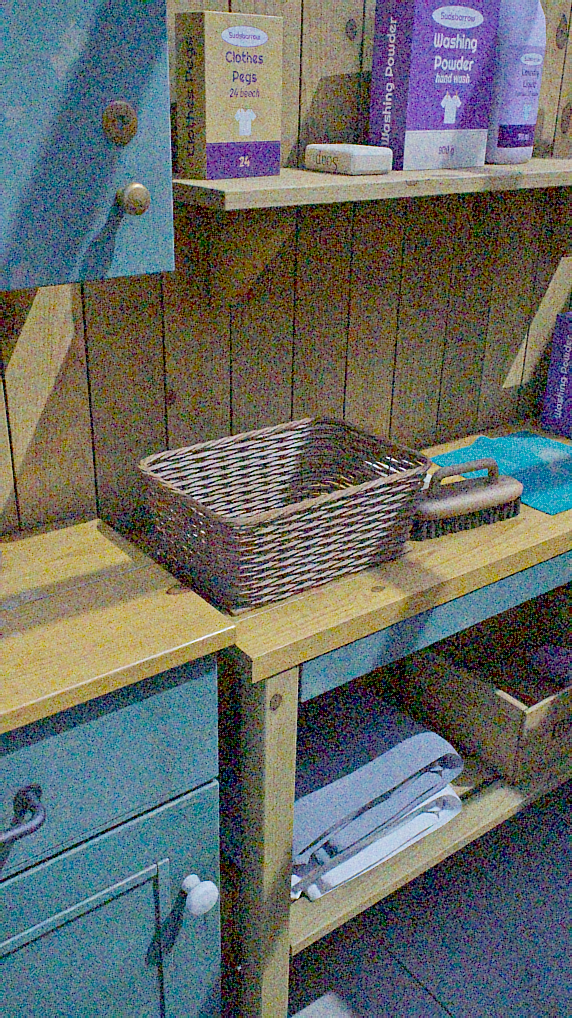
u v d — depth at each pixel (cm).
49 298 98.4
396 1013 151.1
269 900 106.4
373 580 104.6
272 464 116.8
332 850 117.4
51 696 77.7
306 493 121.1
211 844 99.3
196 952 104.4
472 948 162.7
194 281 108.4
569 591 167.3
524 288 144.9
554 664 161.5
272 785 99.3
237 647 92.0
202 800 95.9
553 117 135.4
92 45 68.2
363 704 136.8
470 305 138.7
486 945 163.3
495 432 149.9
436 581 104.6
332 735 131.7
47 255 71.7
